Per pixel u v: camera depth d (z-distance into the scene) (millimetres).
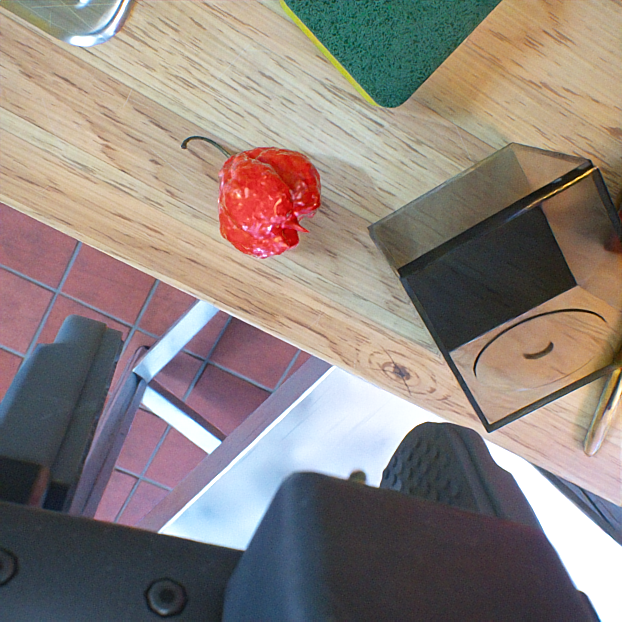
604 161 301
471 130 293
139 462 1385
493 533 67
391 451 466
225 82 280
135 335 1284
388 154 294
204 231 302
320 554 56
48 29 268
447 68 283
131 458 1380
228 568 78
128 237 301
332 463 467
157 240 302
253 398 1347
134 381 1142
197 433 1210
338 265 311
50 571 69
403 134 292
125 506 1425
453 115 290
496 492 124
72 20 266
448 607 56
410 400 339
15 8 264
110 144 287
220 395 1340
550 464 357
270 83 281
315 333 323
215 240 304
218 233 303
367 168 296
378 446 464
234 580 69
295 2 242
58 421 96
